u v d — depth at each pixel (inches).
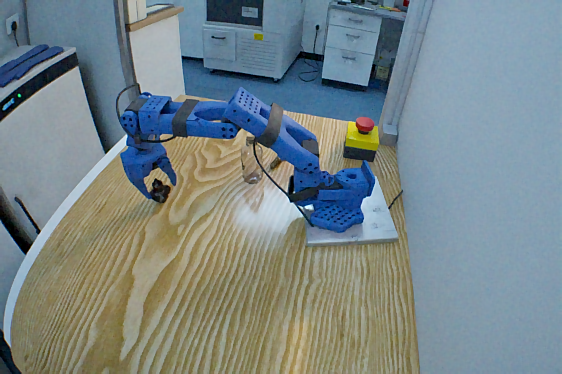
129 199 16.20
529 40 8.27
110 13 30.76
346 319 12.95
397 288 14.84
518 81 8.81
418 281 14.42
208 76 100.80
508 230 8.02
